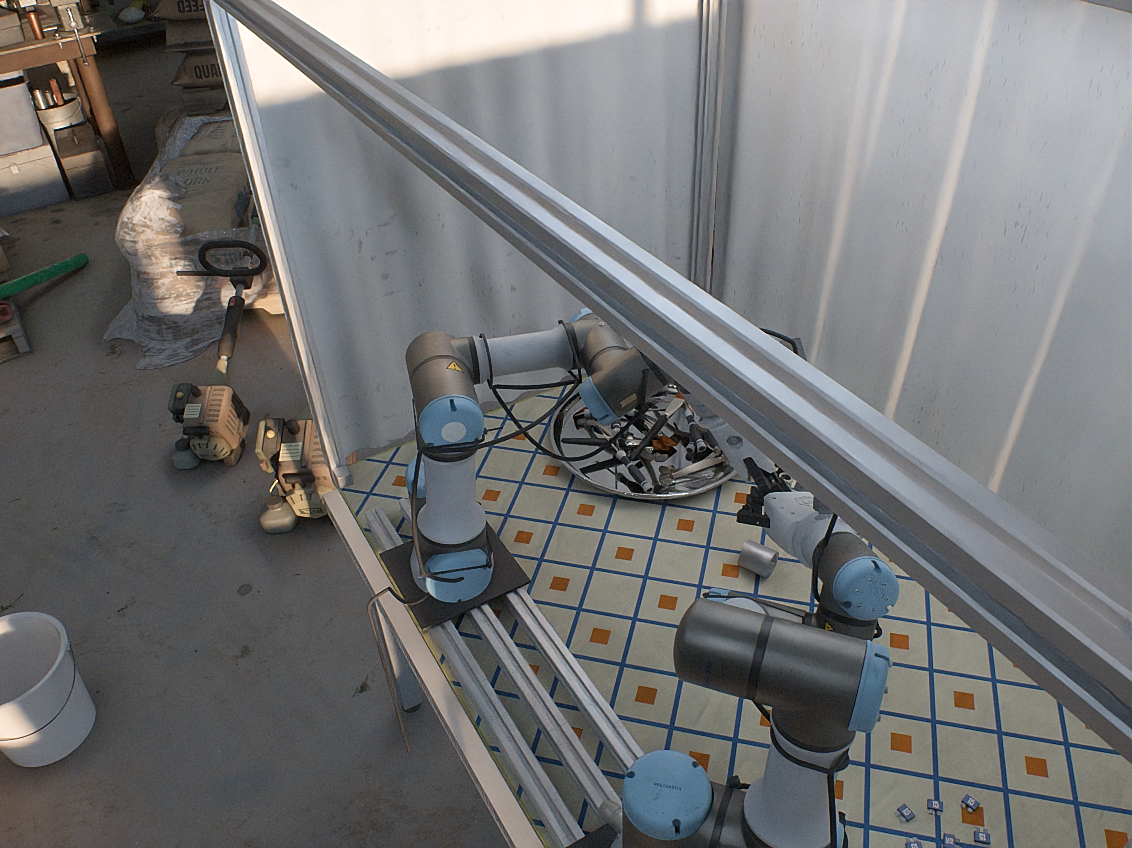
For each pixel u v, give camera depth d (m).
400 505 1.527
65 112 4.801
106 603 2.361
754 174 1.630
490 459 1.651
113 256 4.004
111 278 3.835
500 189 0.509
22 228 4.304
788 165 1.540
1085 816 1.068
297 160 1.326
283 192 1.347
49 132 4.822
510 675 1.241
